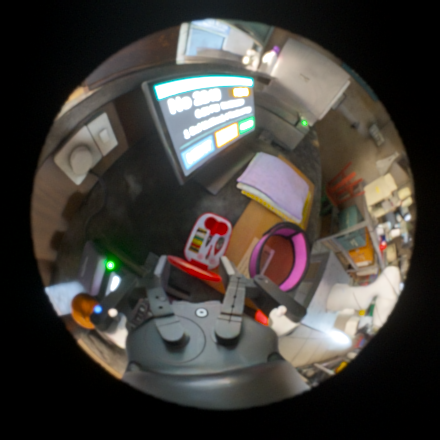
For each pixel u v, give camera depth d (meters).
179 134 0.138
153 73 0.072
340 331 0.950
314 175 0.361
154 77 0.080
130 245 0.177
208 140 0.183
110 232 0.172
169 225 0.207
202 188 0.243
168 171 0.239
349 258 1.126
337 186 0.924
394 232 0.418
